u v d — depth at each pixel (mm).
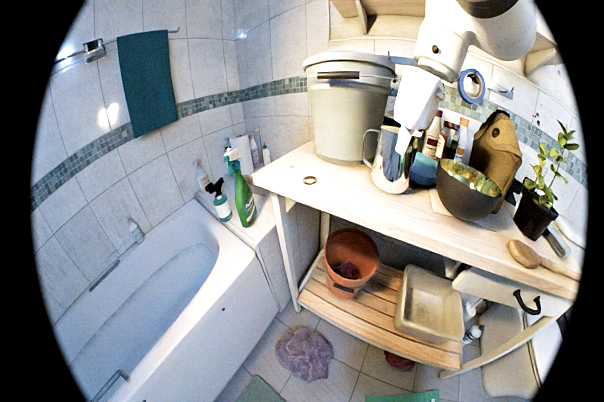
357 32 447
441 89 138
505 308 312
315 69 295
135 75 301
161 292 584
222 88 792
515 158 121
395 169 253
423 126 196
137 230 474
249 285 512
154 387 152
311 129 774
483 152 201
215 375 380
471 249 153
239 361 518
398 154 240
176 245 669
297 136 841
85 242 220
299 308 800
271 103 831
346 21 442
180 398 221
